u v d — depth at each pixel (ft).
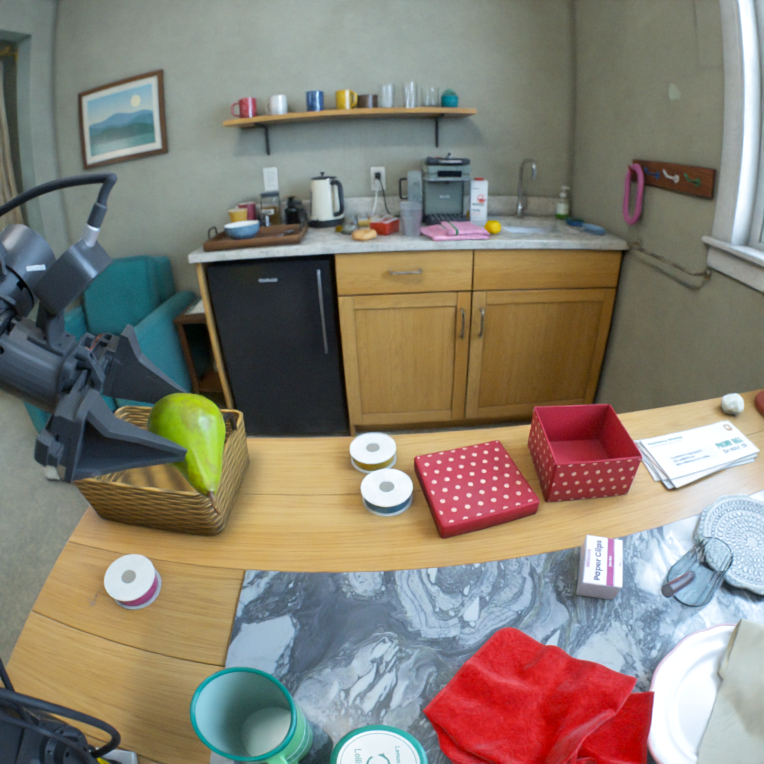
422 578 1.454
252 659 1.089
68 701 0.697
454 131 6.021
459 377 5.534
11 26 3.360
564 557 1.491
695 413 2.326
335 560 1.545
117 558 1.406
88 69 4.960
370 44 5.385
